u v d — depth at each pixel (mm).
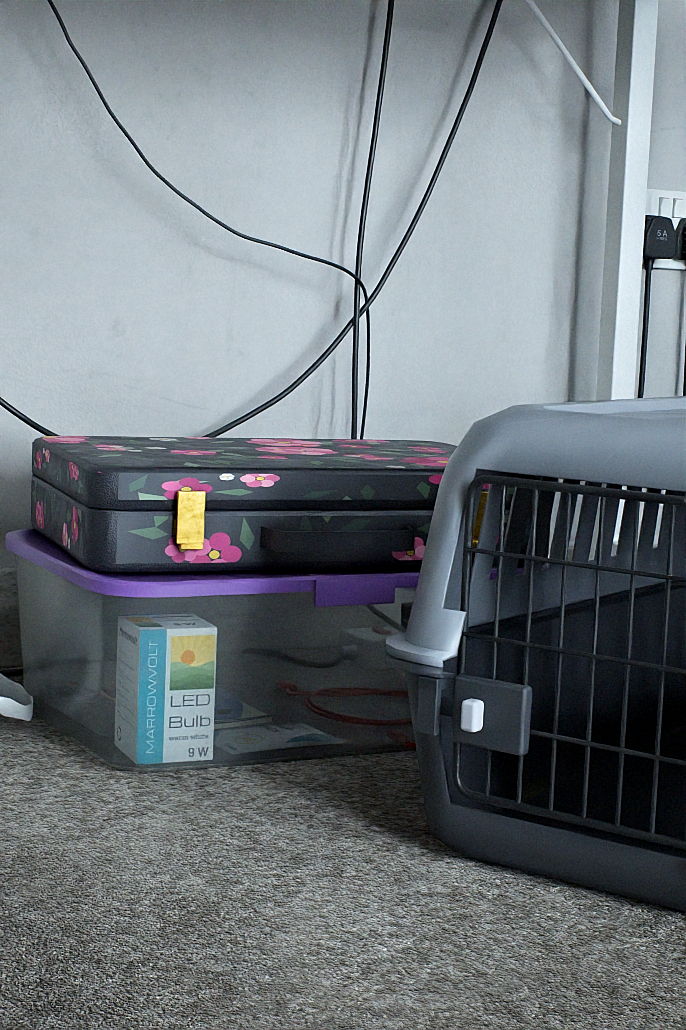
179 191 1733
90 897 1115
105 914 1086
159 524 1396
